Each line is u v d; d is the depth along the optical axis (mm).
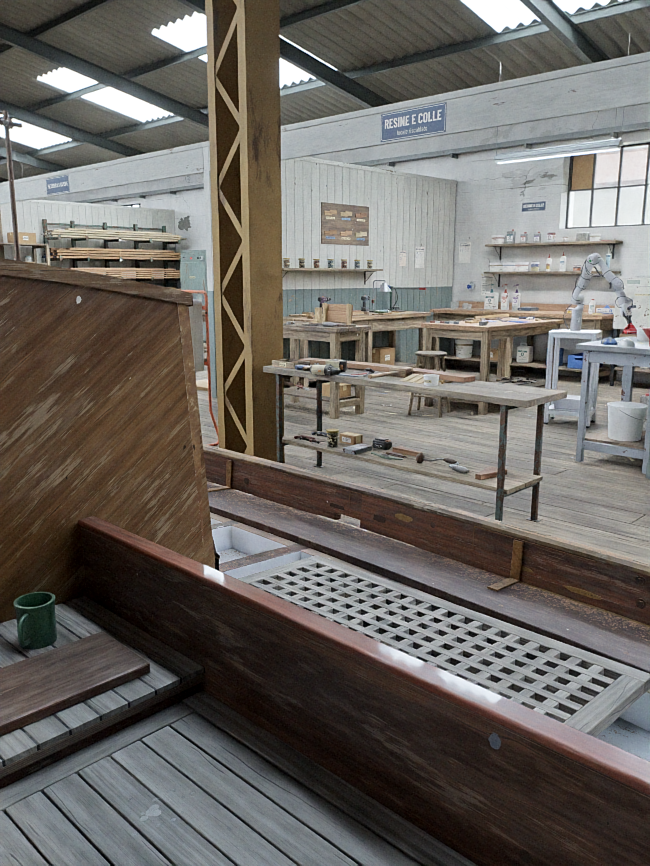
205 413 7423
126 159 8828
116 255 14474
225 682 1383
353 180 9403
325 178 9044
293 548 2281
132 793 1154
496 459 5581
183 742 1280
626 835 851
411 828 1082
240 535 2476
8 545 1592
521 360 10195
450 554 2189
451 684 1013
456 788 1022
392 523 2352
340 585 1925
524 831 952
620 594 1805
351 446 4688
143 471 1813
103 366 1693
